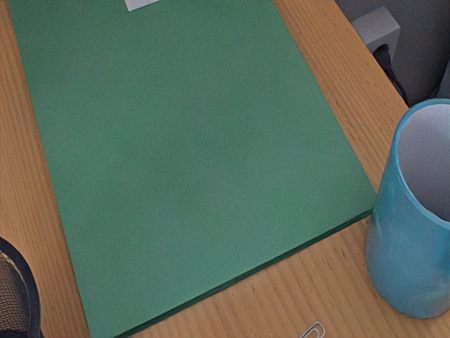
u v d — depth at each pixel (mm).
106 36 545
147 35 546
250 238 451
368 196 469
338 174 478
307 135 496
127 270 437
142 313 422
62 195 466
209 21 555
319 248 456
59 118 501
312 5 578
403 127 391
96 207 461
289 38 546
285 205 464
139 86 518
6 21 565
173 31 548
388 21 949
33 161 491
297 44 554
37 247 455
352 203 466
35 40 542
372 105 521
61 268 447
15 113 514
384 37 939
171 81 521
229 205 464
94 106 507
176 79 522
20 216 467
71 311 431
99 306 424
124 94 513
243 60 533
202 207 462
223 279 435
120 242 447
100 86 517
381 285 428
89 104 508
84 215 458
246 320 429
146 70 526
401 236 384
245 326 427
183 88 517
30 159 492
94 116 502
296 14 572
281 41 544
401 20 1017
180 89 517
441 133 414
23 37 543
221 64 531
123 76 523
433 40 1110
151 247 446
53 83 518
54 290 438
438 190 448
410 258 387
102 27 550
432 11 1049
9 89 526
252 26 553
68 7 561
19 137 502
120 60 531
